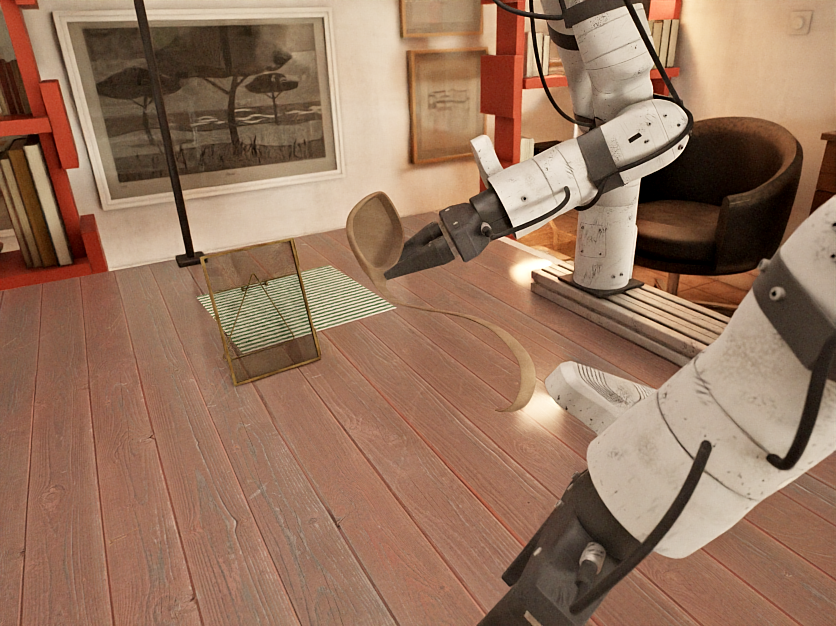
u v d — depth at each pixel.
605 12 0.586
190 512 0.620
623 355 0.888
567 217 4.061
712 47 2.732
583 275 1.007
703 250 2.228
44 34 2.717
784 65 2.472
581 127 0.928
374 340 0.959
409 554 0.560
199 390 0.838
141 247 3.233
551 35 0.781
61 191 1.868
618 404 0.348
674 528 0.290
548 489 0.633
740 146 2.523
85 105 2.849
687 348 0.835
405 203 3.902
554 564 0.313
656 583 0.522
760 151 2.443
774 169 2.347
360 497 0.632
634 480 0.296
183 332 1.009
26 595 0.533
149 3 2.863
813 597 0.504
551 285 1.065
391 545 0.571
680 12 2.834
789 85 2.473
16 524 0.613
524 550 0.416
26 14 2.662
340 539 0.580
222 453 0.708
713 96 2.782
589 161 0.615
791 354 0.246
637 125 0.598
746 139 2.497
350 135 3.564
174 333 1.007
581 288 1.011
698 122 2.625
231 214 3.398
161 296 1.158
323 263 1.298
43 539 0.593
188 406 0.802
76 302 1.145
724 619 0.488
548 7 0.730
